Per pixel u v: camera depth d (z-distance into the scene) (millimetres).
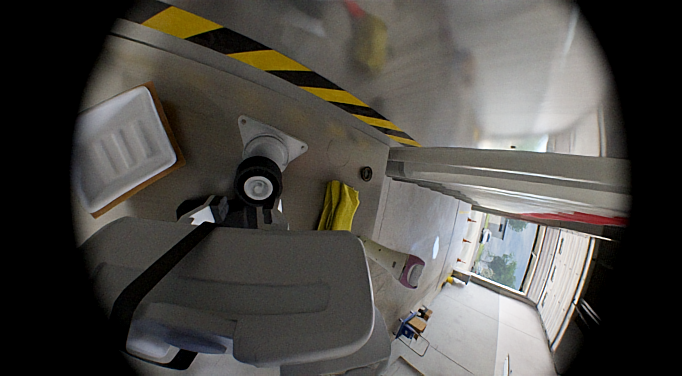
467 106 155
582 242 2329
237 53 134
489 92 119
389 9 77
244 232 92
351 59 134
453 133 236
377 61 130
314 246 97
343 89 193
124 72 87
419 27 84
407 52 110
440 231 3823
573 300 1890
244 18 91
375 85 170
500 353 2518
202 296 55
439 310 4465
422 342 3163
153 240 63
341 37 109
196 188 168
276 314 59
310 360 50
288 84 198
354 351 58
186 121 149
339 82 178
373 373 53
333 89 196
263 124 166
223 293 60
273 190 188
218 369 213
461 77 117
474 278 6459
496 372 2048
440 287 5455
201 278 60
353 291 77
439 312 4362
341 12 86
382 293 2316
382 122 273
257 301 63
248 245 85
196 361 185
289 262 83
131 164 100
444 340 3196
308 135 269
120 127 88
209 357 203
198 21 85
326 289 77
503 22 57
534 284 4360
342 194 284
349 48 120
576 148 123
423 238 3050
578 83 60
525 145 180
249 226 187
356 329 61
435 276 4427
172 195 148
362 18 88
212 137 174
